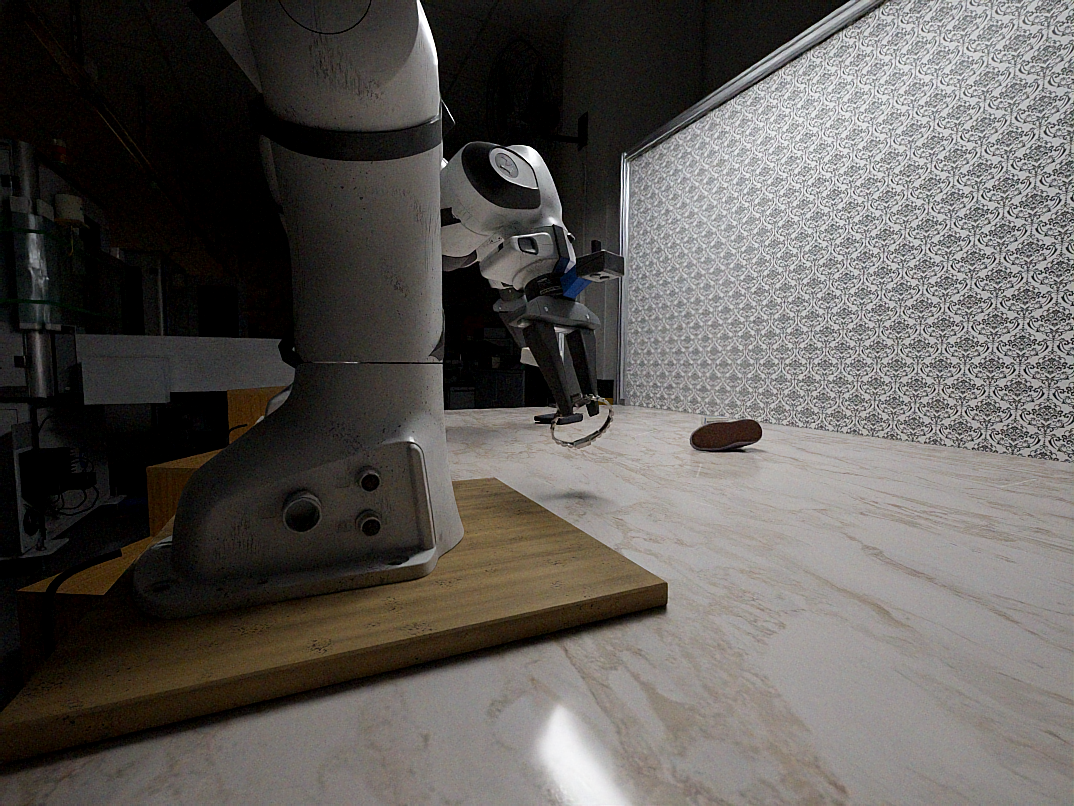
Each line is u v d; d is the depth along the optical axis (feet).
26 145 7.089
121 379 7.618
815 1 7.155
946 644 0.914
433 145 1.079
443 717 0.717
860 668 0.840
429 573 1.084
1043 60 2.724
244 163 16.669
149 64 11.162
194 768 0.625
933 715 0.727
